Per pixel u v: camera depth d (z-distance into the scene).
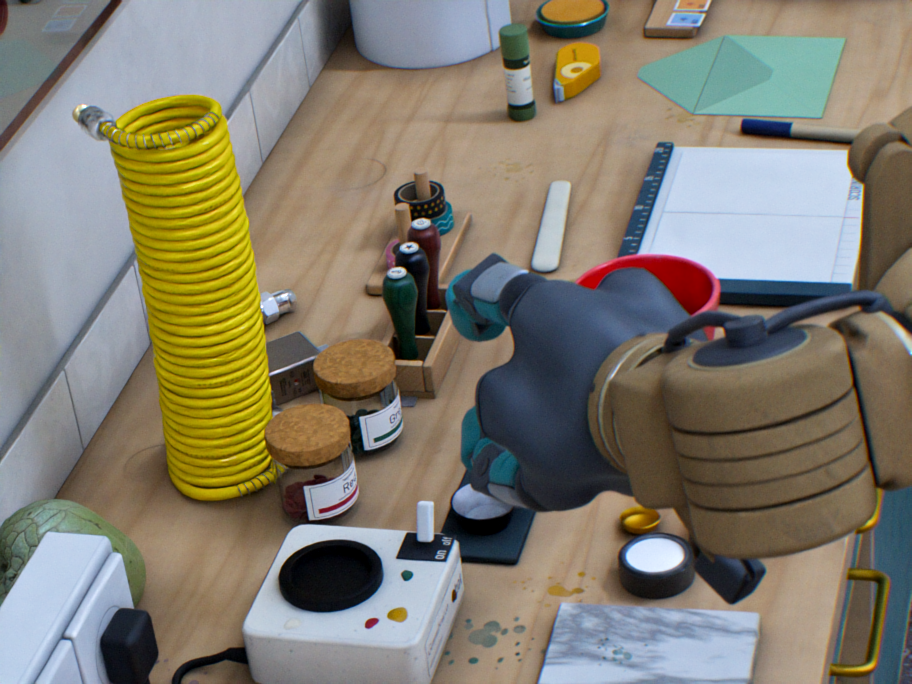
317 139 2.142
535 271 1.884
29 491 1.701
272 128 2.136
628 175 1.985
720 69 2.114
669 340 0.909
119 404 1.835
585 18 2.211
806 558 1.527
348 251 1.965
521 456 0.979
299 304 1.909
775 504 0.839
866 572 1.854
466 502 1.623
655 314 0.973
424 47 2.209
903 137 0.890
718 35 2.174
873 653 1.774
